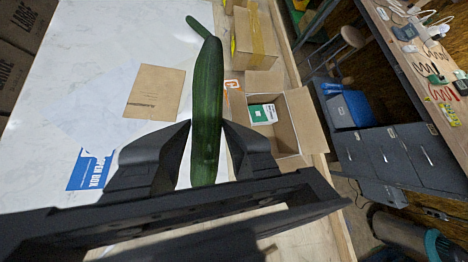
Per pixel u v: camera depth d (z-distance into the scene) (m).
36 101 0.293
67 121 0.295
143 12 0.444
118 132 0.313
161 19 0.453
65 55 0.339
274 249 0.311
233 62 0.440
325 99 1.436
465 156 0.598
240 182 0.064
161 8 0.469
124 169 0.057
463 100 0.773
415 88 0.730
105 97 0.330
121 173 0.055
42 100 0.297
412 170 0.783
